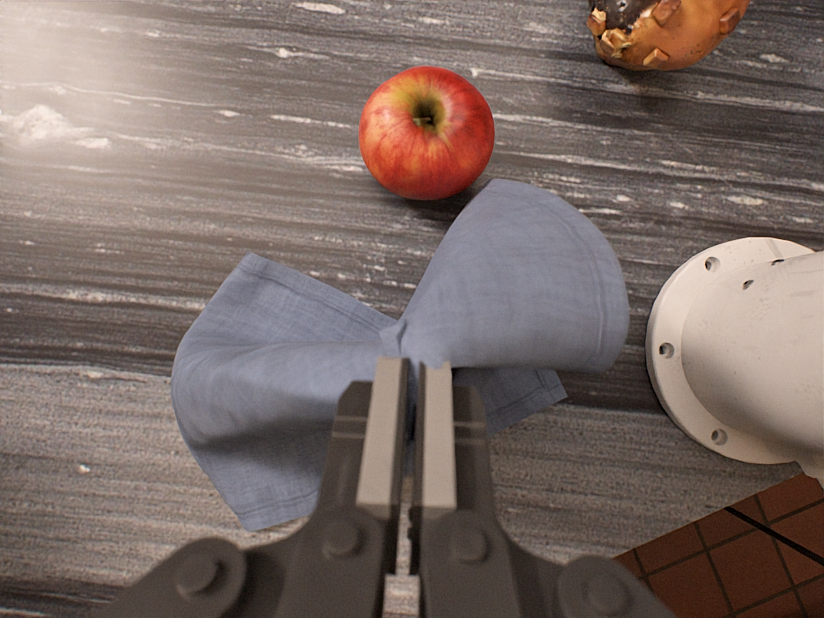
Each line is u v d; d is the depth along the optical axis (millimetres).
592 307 137
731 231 300
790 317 206
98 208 293
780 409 216
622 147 302
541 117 302
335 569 71
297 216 296
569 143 301
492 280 129
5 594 281
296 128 298
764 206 301
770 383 216
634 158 301
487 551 74
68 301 290
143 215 294
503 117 301
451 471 86
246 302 290
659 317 286
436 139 240
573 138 301
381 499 81
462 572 71
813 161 304
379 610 80
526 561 78
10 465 285
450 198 298
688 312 286
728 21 247
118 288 291
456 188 261
